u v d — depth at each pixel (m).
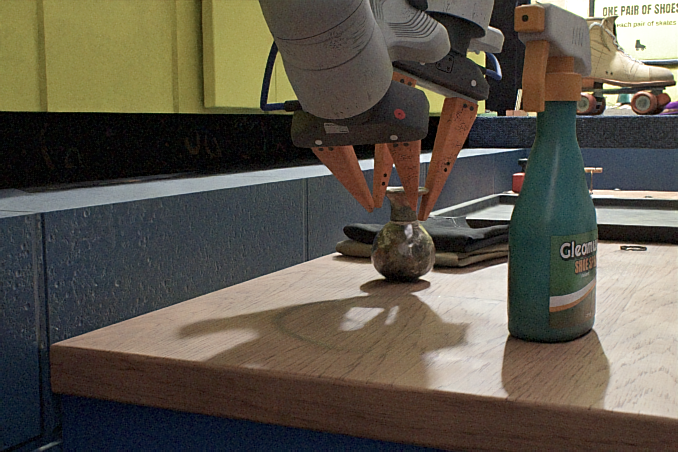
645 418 0.462
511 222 0.620
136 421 0.606
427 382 0.522
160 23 0.943
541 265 0.603
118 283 0.690
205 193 0.796
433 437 0.510
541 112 0.622
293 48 0.600
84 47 0.837
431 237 0.941
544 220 0.600
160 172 1.114
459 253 0.927
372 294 0.789
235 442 0.576
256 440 0.570
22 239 0.595
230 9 1.020
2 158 1.042
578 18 0.619
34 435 0.613
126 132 1.253
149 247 0.724
